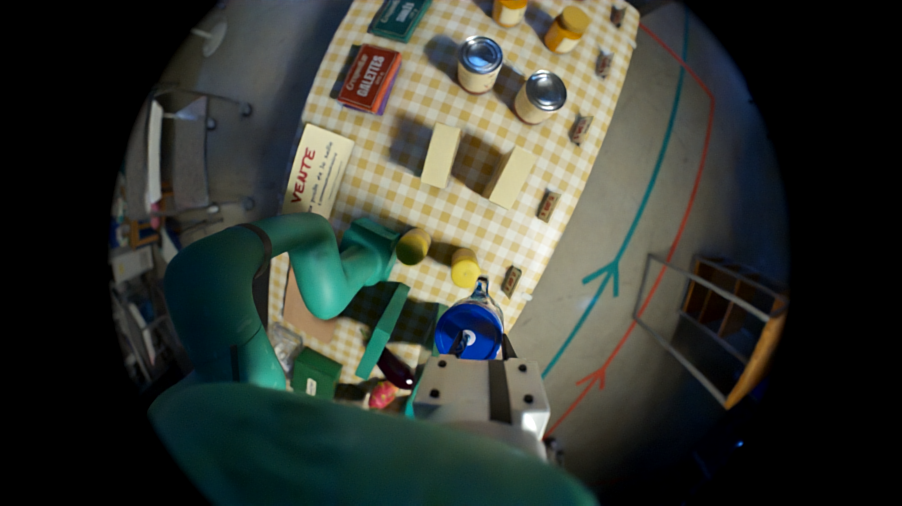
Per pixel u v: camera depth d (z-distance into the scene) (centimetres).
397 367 61.3
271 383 16.3
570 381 165.2
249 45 93.2
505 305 62.5
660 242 129.4
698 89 92.8
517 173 39.3
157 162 55.4
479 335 23.3
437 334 24.1
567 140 49.4
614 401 175.5
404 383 59.6
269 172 122.5
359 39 42.7
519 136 49.8
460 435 5.1
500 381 12.8
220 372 12.3
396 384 59.8
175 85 90.9
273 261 60.6
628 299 142.5
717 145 103.8
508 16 36.6
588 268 136.4
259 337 16.3
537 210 54.8
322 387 64.9
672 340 154.6
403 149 51.4
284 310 63.3
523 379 13.7
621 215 125.6
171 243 89.7
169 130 106.5
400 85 46.7
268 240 19.0
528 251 57.9
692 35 76.7
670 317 147.3
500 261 58.8
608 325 148.9
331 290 32.8
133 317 78.7
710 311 117.6
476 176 52.9
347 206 55.6
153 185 55.5
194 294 11.1
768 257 126.6
